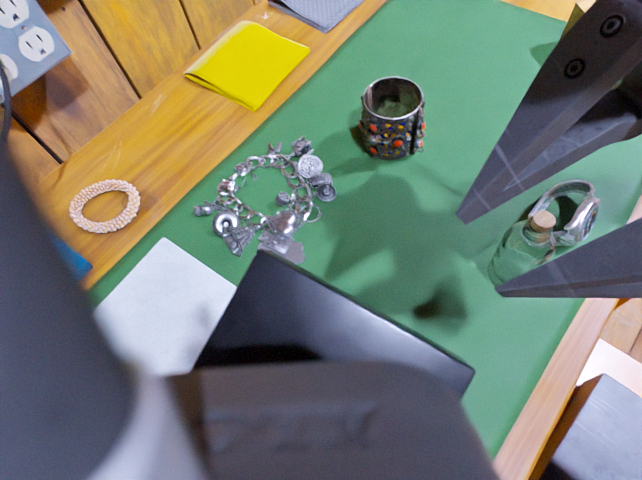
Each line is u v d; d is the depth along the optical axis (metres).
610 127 0.148
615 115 0.149
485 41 0.569
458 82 0.538
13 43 0.433
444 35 0.583
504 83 0.529
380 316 0.104
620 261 0.115
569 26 0.528
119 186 0.504
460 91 0.531
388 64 0.567
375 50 0.583
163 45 0.630
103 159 0.541
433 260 0.426
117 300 0.441
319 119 0.533
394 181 0.477
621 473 0.828
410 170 0.482
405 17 0.609
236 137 0.535
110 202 0.506
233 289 0.433
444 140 0.497
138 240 0.477
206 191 0.497
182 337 0.414
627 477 0.824
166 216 0.486
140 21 0.584
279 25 0.633
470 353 0.380
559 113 0.132
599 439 0.858
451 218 0.447
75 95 0.565
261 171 0.503
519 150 0.141
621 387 0.898
